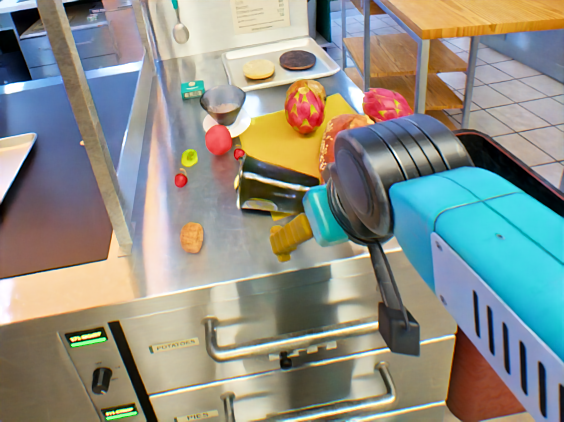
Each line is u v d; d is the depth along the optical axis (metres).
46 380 0.577
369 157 0.230
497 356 0.148
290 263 0.518
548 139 1.711
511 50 2.375
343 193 0.288
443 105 1.702
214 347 0.508
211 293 0.511
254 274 0.511
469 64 1.592
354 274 0.523
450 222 0.172
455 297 0.168
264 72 1.012
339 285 0.545
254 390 0.622
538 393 0.130
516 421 0.893
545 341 0.125
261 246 0.549
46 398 0.594
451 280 0.169
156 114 0.932
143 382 0.588
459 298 0.165
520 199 0.177
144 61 1.038
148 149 0.805
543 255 0.147
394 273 0.546
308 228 0.358
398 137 0.239
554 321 0.125
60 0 0.457
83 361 0.562
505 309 0.139
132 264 0.553
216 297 0.514
